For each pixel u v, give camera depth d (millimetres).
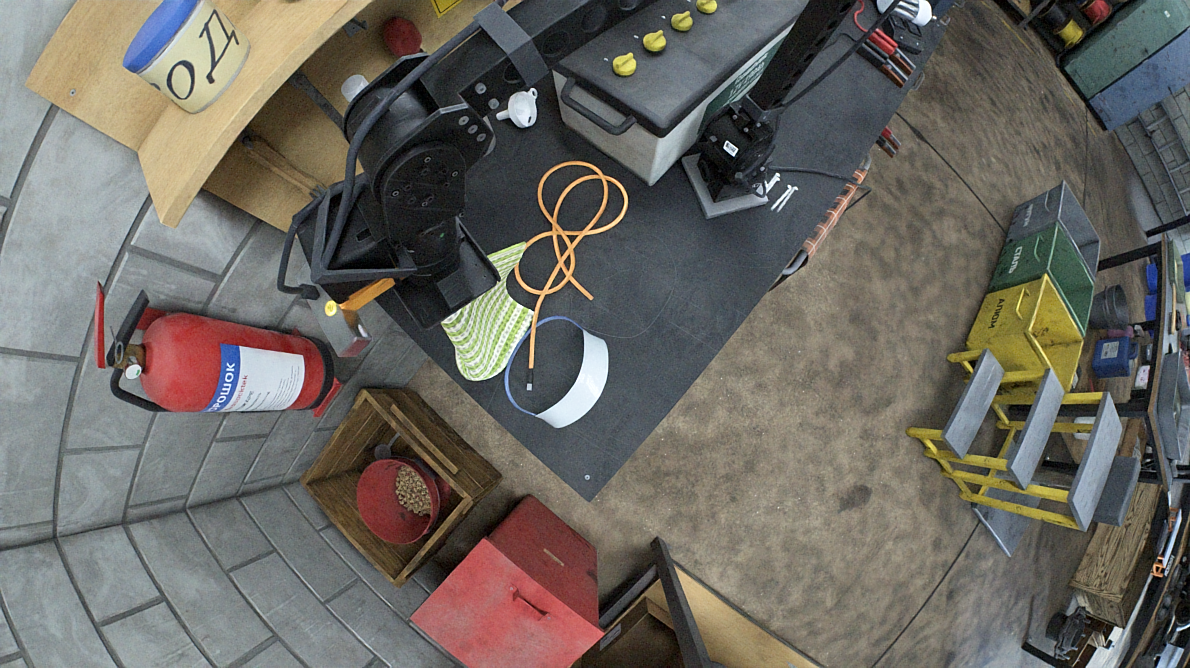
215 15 177
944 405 1446
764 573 1404
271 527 893
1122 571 931
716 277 689
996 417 1434
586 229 686
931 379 1457
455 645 855
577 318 686
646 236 697
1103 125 1565
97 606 277
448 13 482
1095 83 1354
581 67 521
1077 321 1048
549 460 667
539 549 1059
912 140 1556
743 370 1472
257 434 827
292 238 233
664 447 1453
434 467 1101
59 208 172
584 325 685
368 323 990
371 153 190
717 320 683
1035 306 1062
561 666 849
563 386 677
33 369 196
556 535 1250
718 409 1461
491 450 1459
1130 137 1448
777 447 1446
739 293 686
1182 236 1285
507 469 1452
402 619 1020
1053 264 1234
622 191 699
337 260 233
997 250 1504
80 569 285
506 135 718
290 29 237
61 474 279
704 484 1439
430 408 1444
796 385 1464
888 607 1372
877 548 1400
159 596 436
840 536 1410
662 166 647
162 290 392
